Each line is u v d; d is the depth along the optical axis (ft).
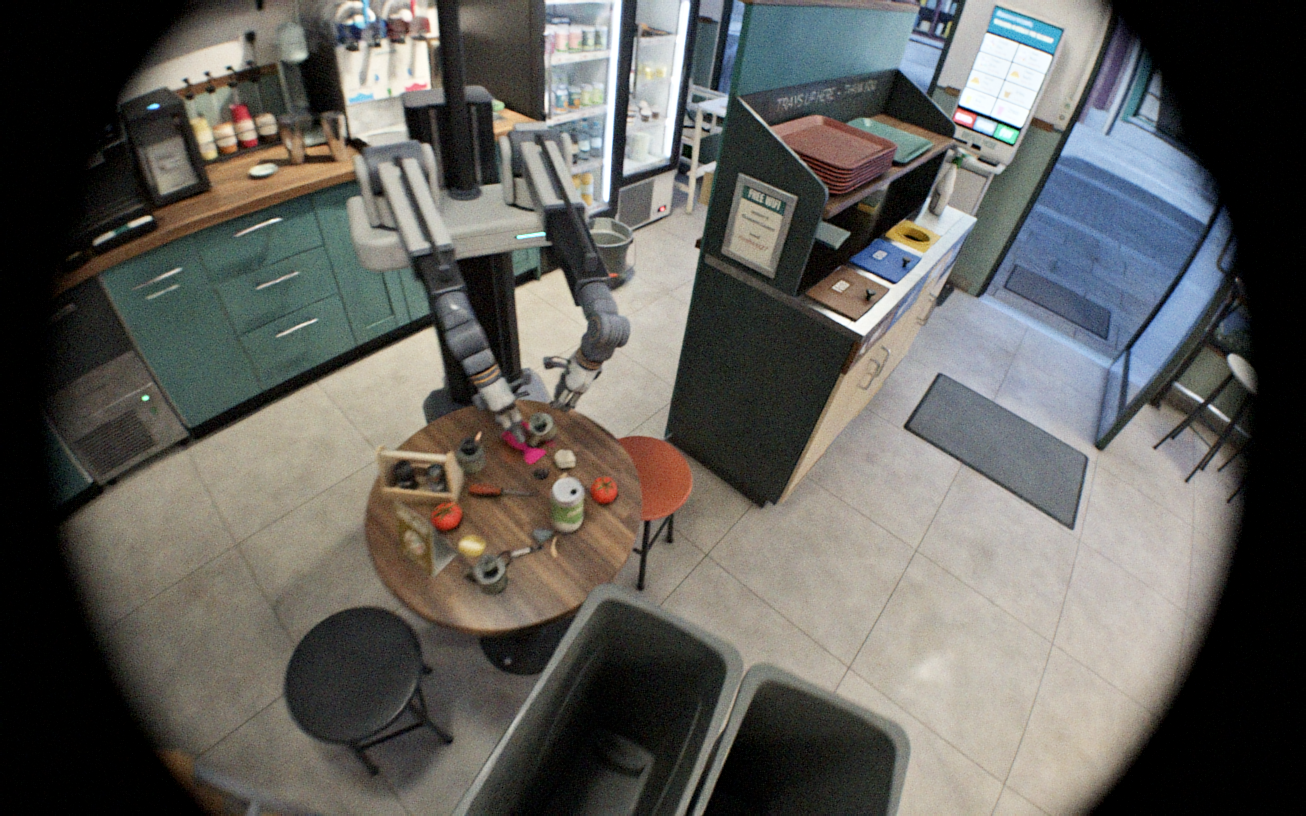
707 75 13.273
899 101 6.907
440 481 3.615
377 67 6.431
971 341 10.209
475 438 4.126
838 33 5.038
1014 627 5.925
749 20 3.934
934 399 8.767
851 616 5.904
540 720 2.738
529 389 6.771
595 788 4.172
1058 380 9.629
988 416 8.605
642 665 3.324
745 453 6.497
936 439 8.081
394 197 3.564
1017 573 6.477
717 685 2.765
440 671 5.045
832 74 5.410
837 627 5.796
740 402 6.120
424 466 3.710
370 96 6.577
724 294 5.501
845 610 5.952
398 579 3.247
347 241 6.829
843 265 5.536
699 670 2.955
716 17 12.297
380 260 3.962
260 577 5.450
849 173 4.461
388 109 6.874
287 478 6.402
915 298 6.033
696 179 14.470
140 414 5.771
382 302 7.760
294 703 3.416
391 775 4.324
